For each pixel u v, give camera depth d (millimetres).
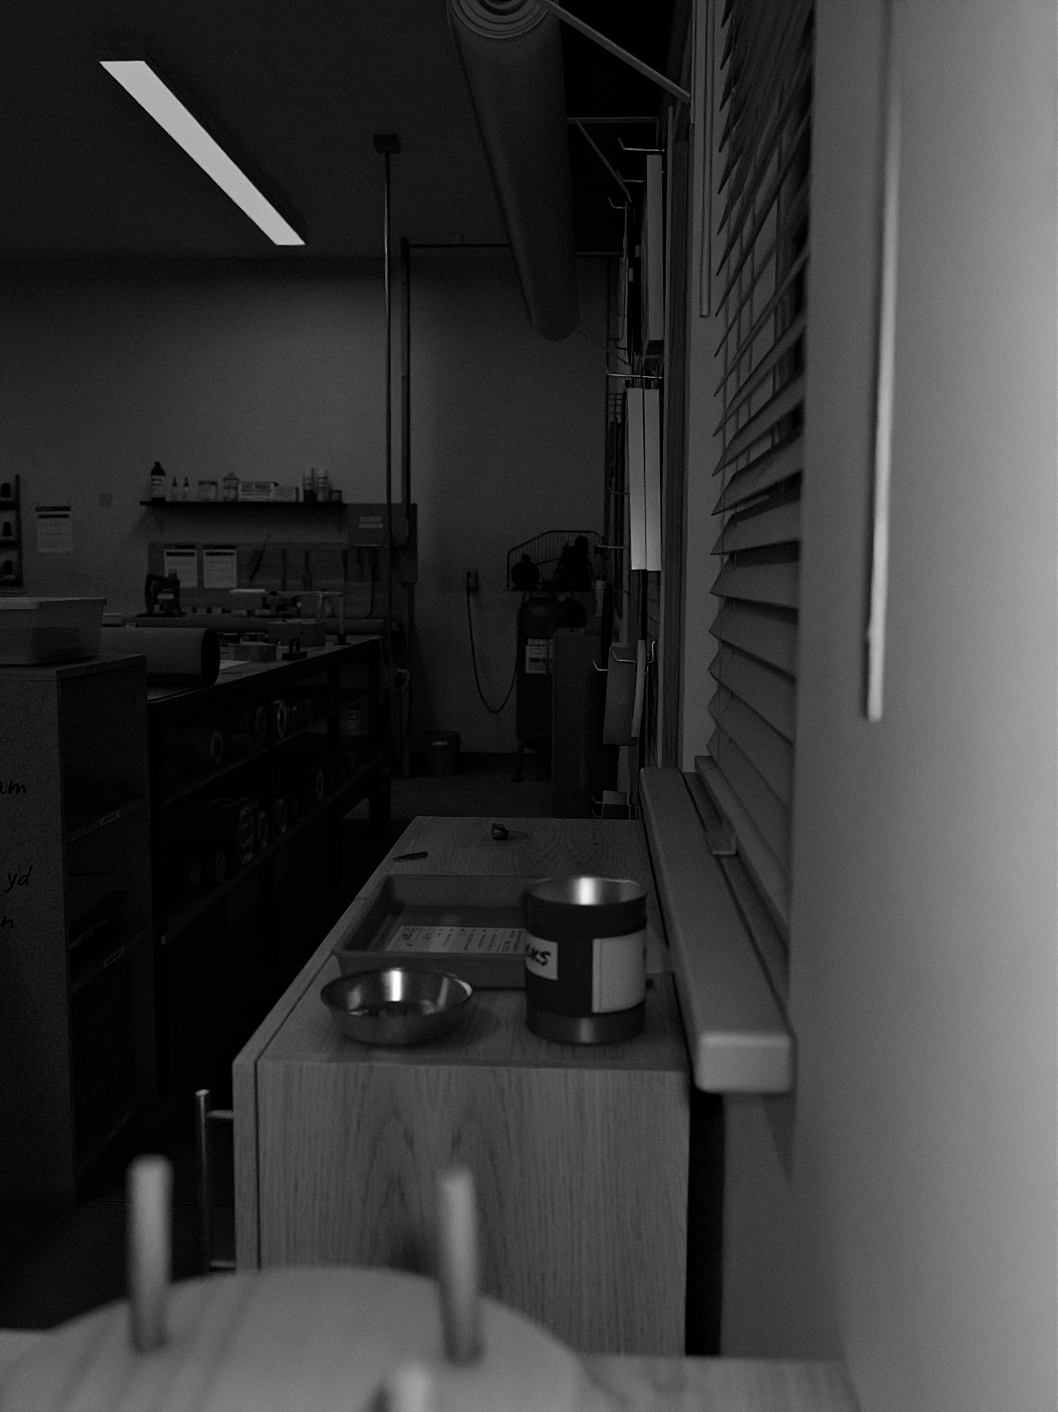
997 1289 319
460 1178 379
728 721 1259
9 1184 2336
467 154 5560
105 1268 2142
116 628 3166
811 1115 591
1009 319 319
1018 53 314
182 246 7164
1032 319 302
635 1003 1022
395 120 5147
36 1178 2332
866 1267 469
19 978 2294
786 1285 658
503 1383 377
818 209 601
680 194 1530
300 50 4459
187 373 7534
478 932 1305
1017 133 314
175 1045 3157
